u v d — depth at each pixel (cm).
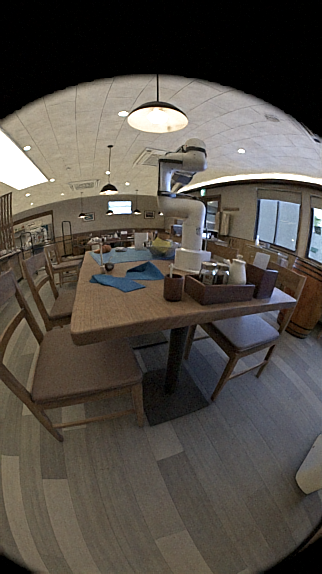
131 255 83.3
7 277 46.2
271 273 35.9
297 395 86.2
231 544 20.4
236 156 123.5
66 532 26.7
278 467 49.9
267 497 37.7
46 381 49.0
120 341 67.8
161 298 35.9
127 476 57.5
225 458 62.4
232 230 322.6
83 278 49.8
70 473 54.7
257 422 76.4
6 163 64.8
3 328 153.7
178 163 32.2
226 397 93.5
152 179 331.2
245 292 35.7
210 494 47.9
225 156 136.1
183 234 52.3
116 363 57.6
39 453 59.4
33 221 447.4
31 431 68.6
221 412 85.2
